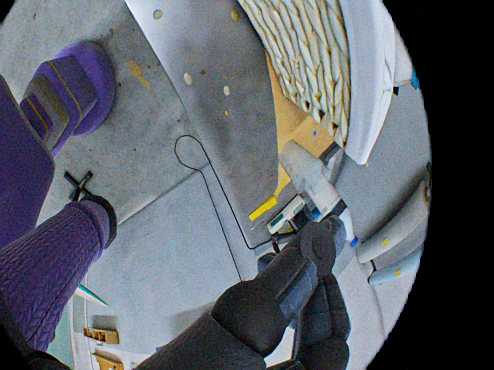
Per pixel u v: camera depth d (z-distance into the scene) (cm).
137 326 80.5
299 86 12.1
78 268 8.5
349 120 7.3
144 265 112.6
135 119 97.4
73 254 8.3
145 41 68.5
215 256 91.7
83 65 50.5
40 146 22.0
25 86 40.2
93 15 44.3
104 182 119.4
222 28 11.1
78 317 133.2
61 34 39.6
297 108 19.7
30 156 17.5
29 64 33.9
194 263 95.4
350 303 29.6
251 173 26.0
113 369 53.3
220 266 86.3
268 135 21.6
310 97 11.3
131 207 148.8
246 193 29.4
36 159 19.5
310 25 5.2
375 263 24.4
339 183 53.7
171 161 129.4
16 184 12.0
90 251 11.4
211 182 128.4
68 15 34.2
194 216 117.7
